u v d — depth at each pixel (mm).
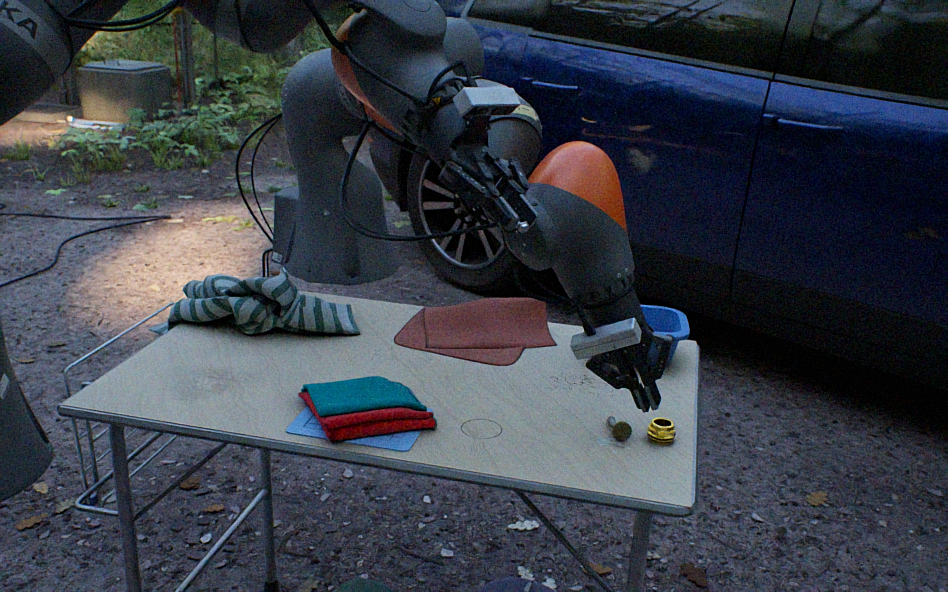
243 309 1548
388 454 1228
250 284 1556
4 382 1097
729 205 2942
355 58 1098
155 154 6005
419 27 1124
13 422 1104
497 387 1435
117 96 7093
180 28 7426
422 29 1126
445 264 3954
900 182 2565
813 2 2733
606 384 1464
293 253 1876
